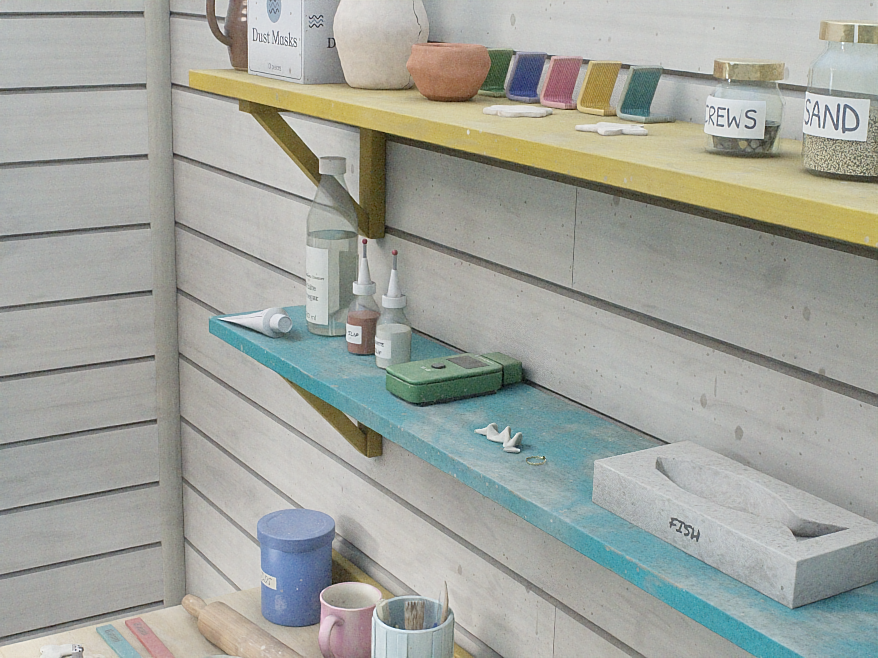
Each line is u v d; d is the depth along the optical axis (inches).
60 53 87.55
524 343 60.52
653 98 51.34
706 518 42.58
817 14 44.11
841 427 45.44
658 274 52.35
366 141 68.55
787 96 45.67
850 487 45.42
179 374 97.40
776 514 44.08
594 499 47.39
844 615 39.62
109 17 88.71
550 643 61.67
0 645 94.99
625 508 45.98
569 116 50.47
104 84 89.58
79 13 87.73
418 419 55.68
